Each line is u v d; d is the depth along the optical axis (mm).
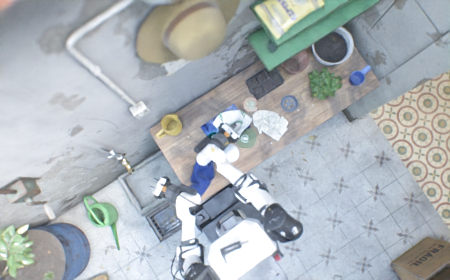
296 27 1405
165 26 1126
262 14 1397
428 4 1574
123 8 964
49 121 1307
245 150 2128
